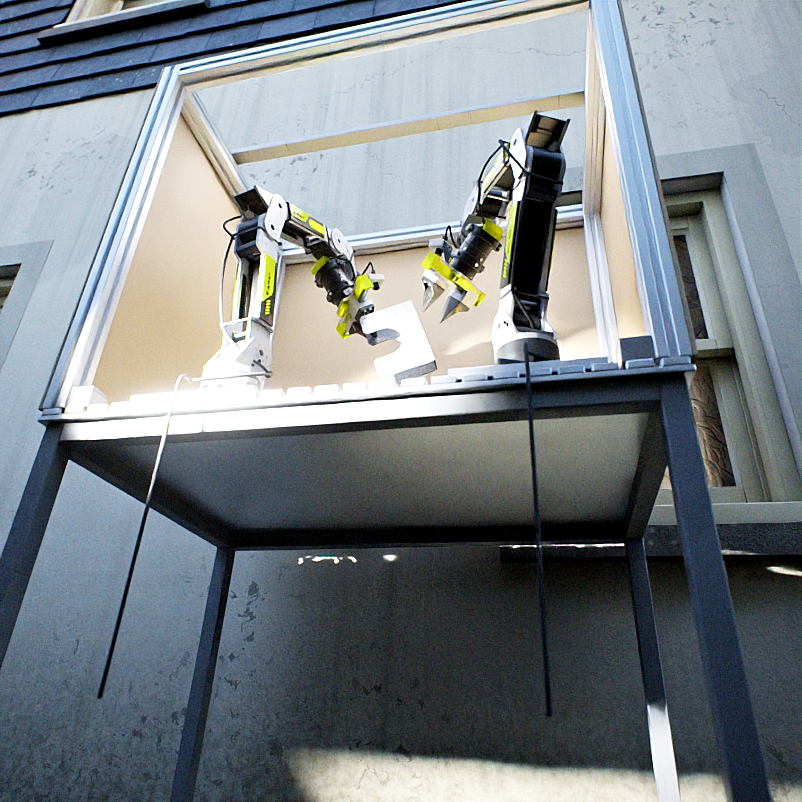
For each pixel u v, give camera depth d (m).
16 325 2.161
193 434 0.877
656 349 0.754
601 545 1.344
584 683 1.269
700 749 1.176
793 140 1.820
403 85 2.343
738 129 1.885
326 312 1.702
